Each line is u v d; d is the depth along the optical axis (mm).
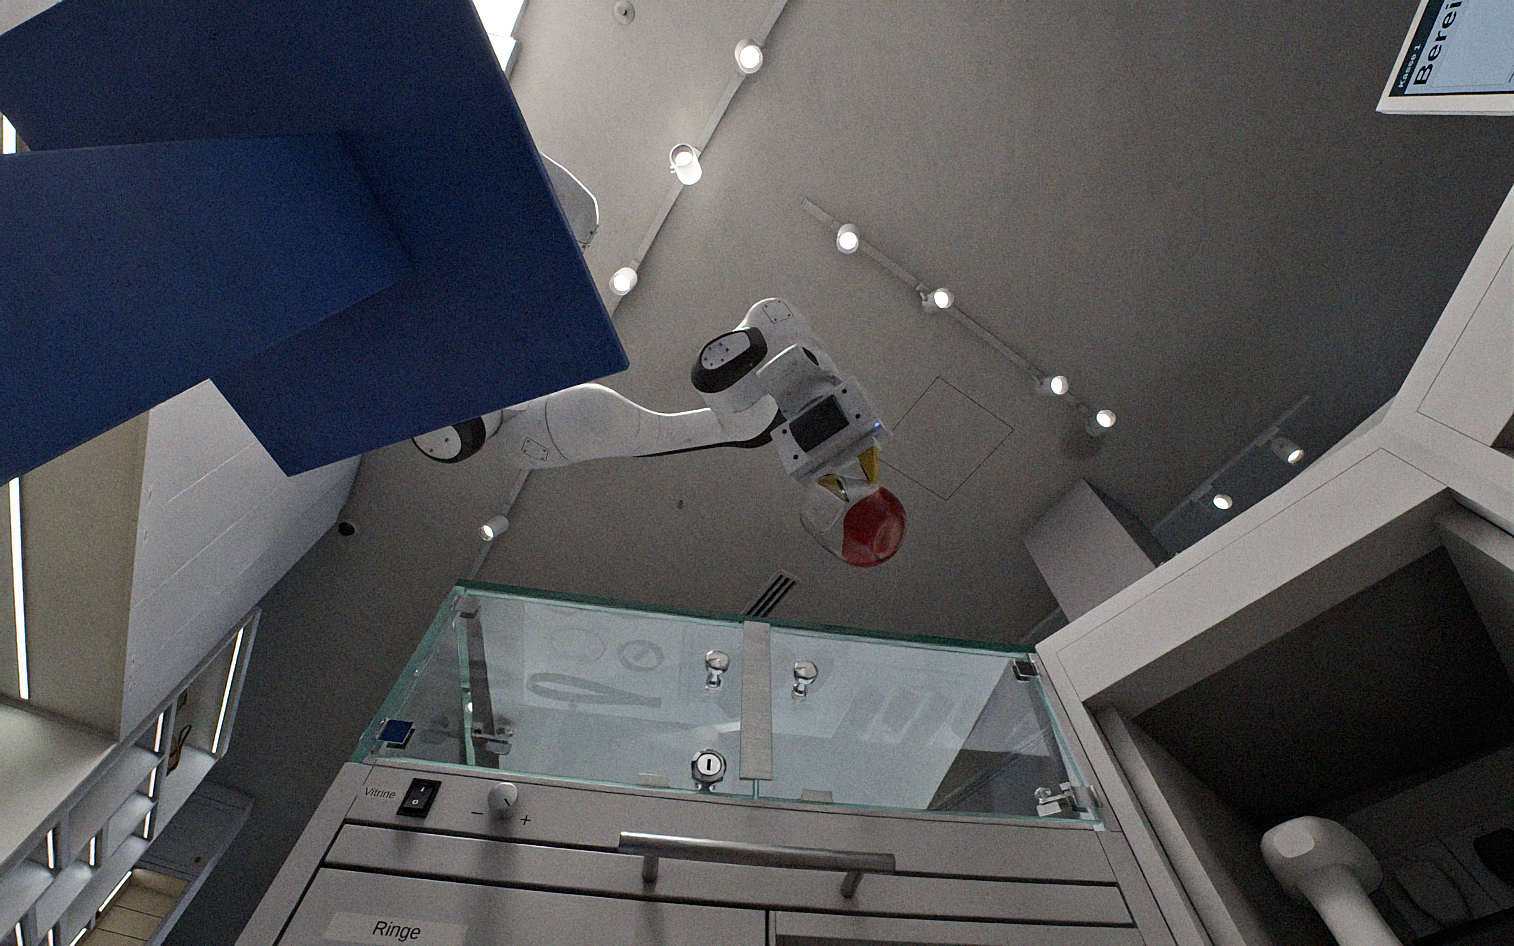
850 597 3574
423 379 492
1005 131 2318
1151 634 534
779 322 817
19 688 1859
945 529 3319
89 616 1685
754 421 869
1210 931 397
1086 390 2890
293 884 342
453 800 400
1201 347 2772
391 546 3383
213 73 378
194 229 281
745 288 2645
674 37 2161
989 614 3651
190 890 4158
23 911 2034
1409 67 654
